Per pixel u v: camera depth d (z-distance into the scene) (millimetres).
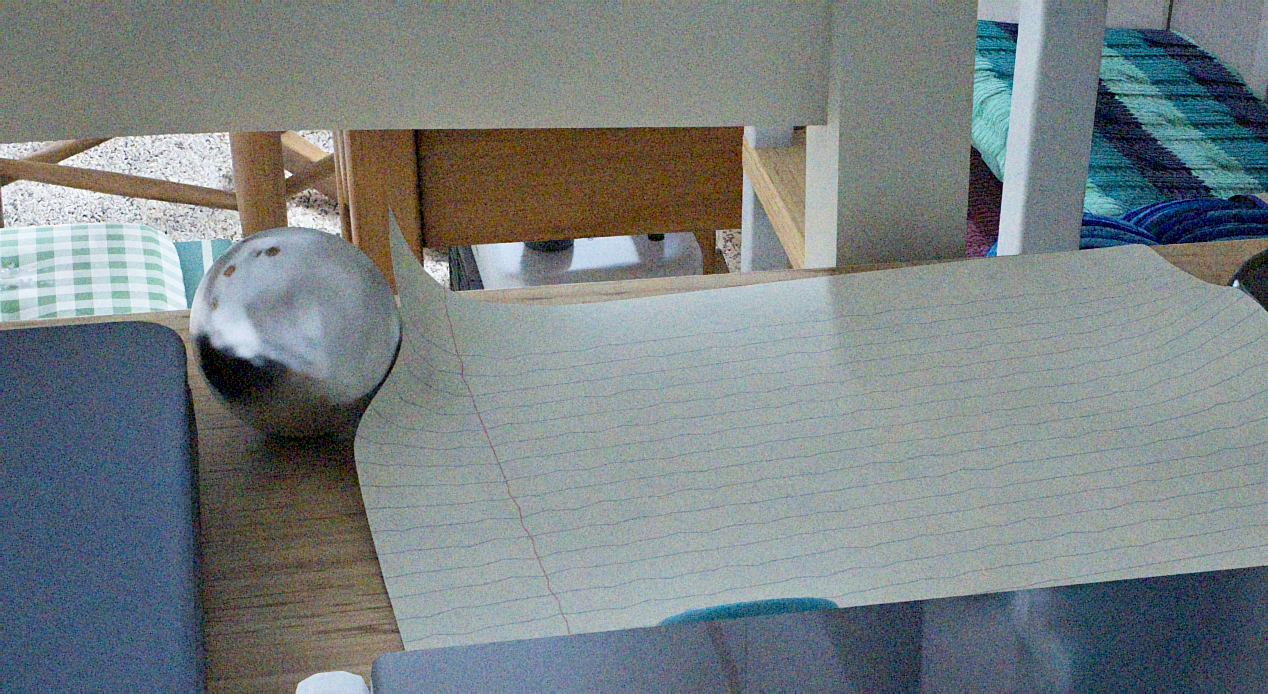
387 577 408
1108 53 952
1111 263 534
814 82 531
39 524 372
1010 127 632
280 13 505
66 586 357
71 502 379
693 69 525
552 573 411
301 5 505
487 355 480
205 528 421
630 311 502
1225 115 897
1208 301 500
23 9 493
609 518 428
